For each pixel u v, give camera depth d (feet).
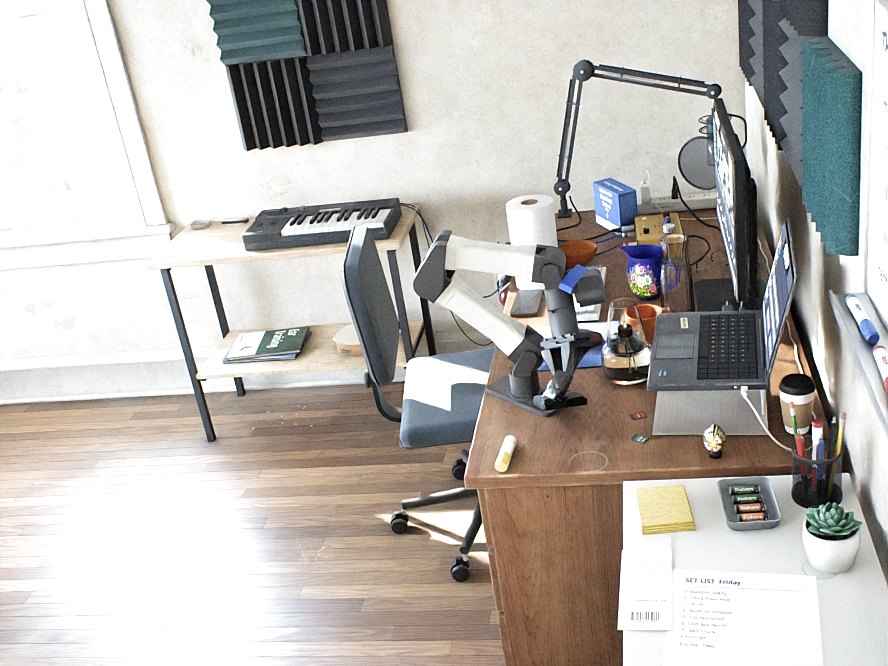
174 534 10.965
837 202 5.569
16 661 9.476
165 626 9.622
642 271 8.520
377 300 9.159
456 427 9.119
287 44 11.662
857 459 6.065
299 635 9.244
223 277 13.161
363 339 8.832
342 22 11.467
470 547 9.561
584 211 10.886
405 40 11.527
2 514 11.827
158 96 12.230
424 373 10.068
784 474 6.325
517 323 7.275
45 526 11.468
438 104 11.788
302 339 12.548
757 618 5.035
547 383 7.639
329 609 9.507
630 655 4.939
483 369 9.967
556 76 11.460
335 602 9.584
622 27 11.133
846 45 5.591
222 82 12.042
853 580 5.183
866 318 4.926
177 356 13.719
